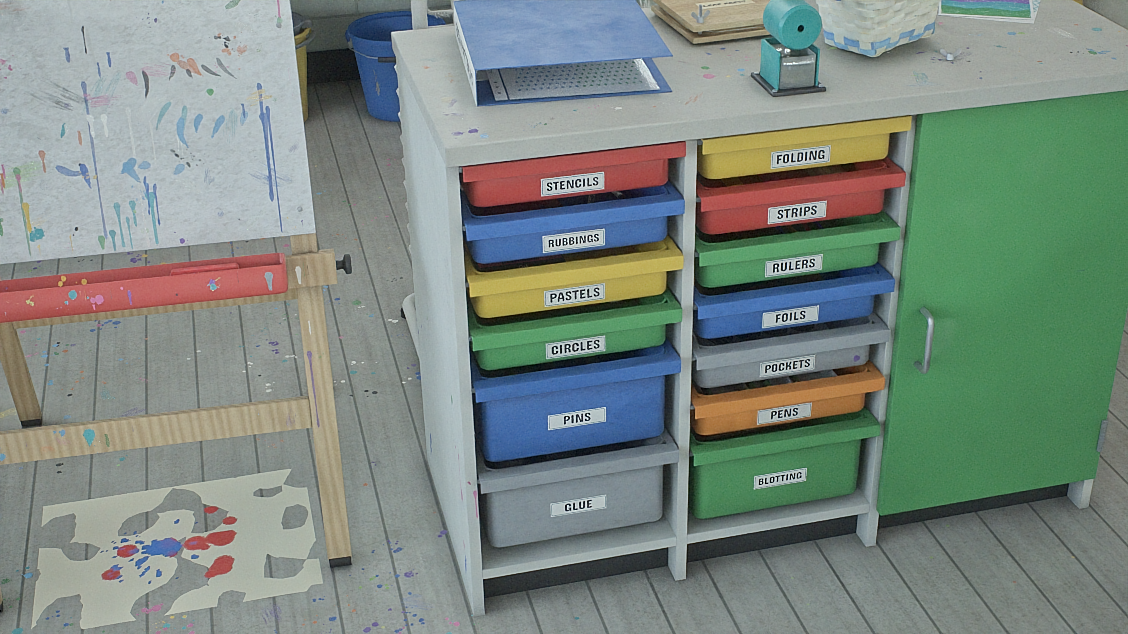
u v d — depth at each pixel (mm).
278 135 2249
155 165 2226
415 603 2385
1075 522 2541
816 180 2123
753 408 2276
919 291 2243
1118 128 2192
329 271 2300
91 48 2165
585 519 2328
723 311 2177
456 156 1929
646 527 2403
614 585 2416
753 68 2160
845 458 2401
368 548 2512
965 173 2163
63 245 2233
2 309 2138
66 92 2175
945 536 2514
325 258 2293
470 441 2194
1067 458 2484
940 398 2354
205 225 2265
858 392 2312
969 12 2369
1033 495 2588
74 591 2425
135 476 2709
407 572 2453
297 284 2296
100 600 2404
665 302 2183
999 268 2260
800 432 2339
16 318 2145
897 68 2150
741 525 2403
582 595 2395
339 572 2457
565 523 2322
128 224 2242
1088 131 2181
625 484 2315
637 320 2148
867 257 2224
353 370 3025
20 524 2588
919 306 2257
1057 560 2452
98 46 2166
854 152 2132
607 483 2305
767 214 2145
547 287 2112
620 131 1970
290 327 3187
